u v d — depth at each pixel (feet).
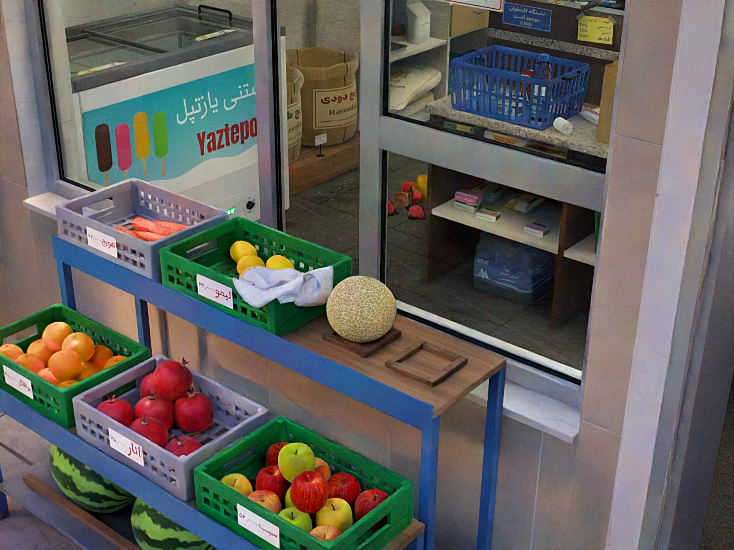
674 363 6.404
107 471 7.520
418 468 8.242
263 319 7.424
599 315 6.648
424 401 6.645
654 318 6.055
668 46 5.744
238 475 6.974
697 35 5.318
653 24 5.756
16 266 11.271
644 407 6.312
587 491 7.211
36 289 11.162
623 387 6.719
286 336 7.358
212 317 7.661
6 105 10.297
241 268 8.013
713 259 6.043
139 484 7.286
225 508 6.782
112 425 7.355
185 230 8.143
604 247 6.452
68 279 8.887
